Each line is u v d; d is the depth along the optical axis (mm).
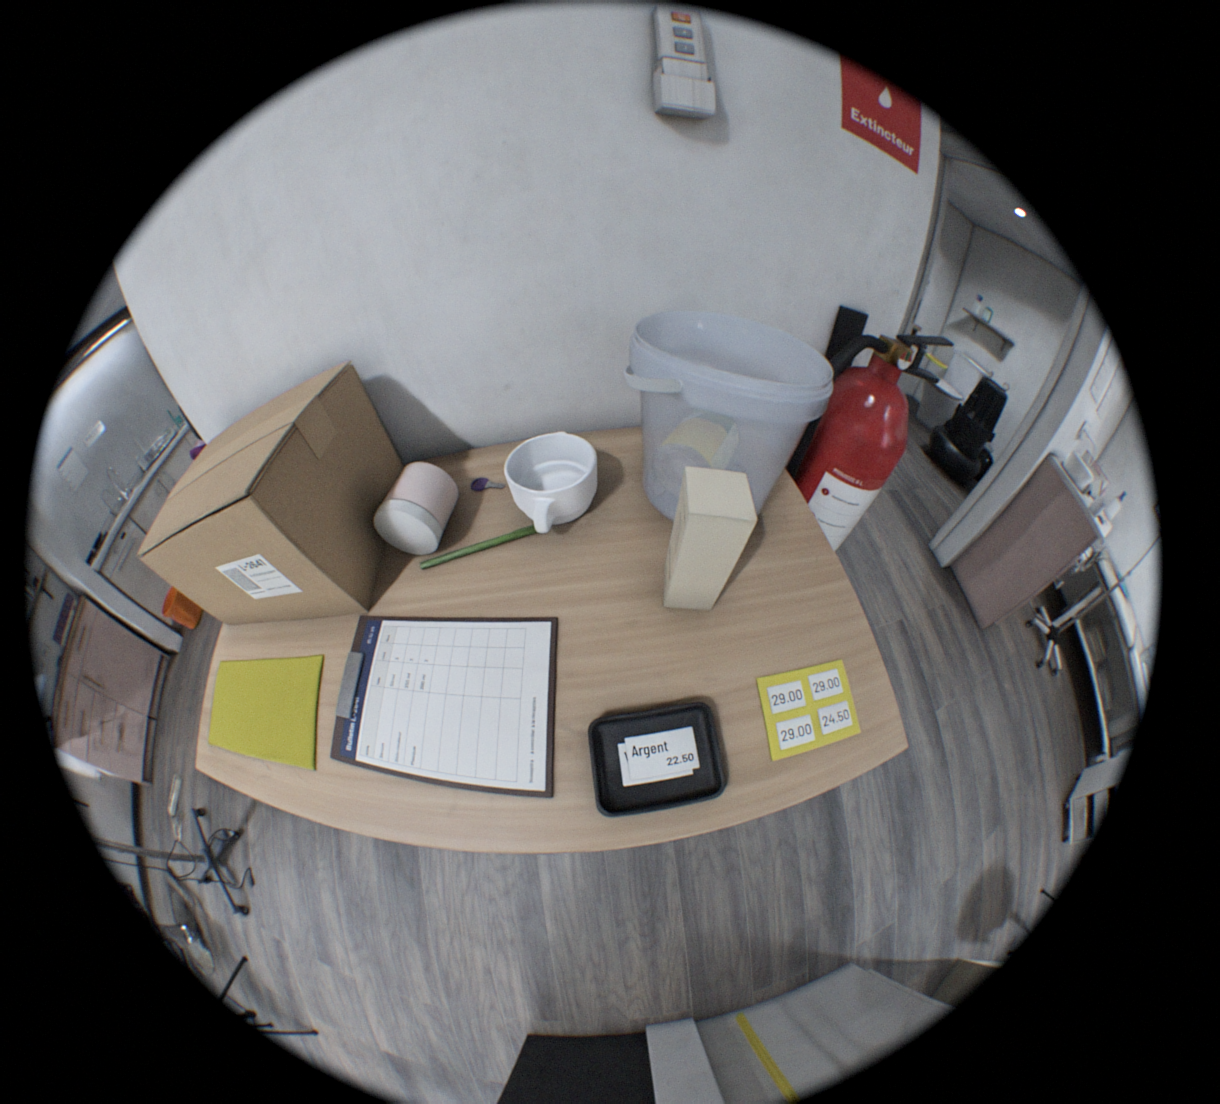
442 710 264
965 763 659
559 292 300
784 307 312
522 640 298
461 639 301
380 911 590
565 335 348
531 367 379
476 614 318
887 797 703
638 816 214
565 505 339
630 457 431
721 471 222
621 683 275
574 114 119
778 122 97
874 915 452
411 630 307
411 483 318
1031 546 619
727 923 582
